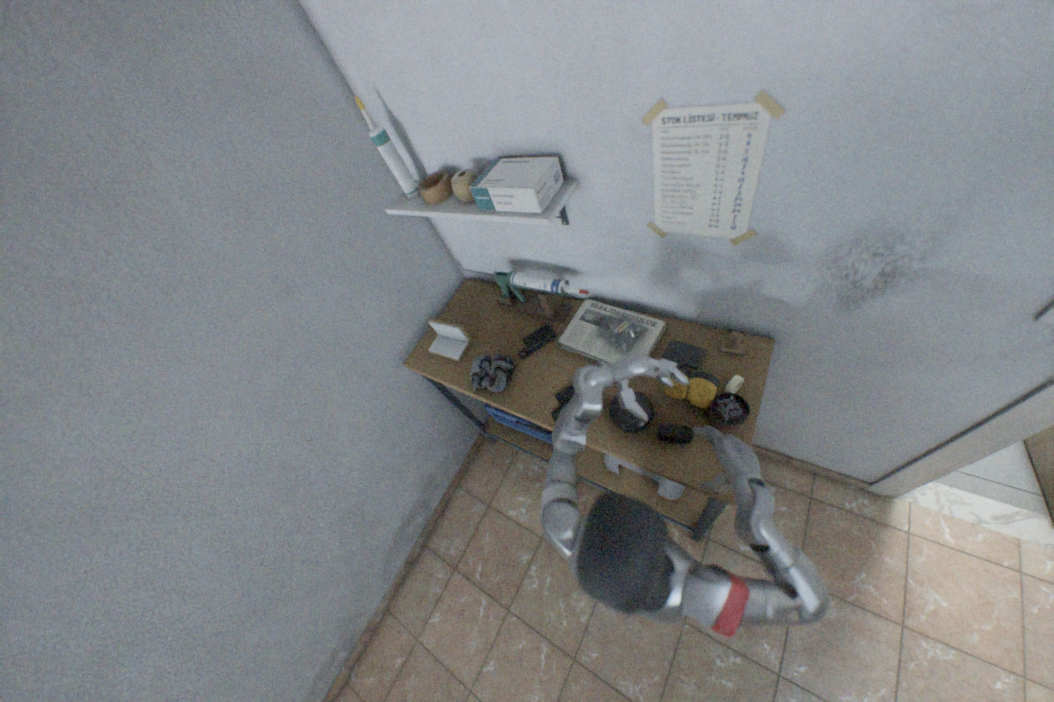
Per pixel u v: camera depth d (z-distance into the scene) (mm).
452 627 1540
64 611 704
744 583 527
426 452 1664
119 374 721
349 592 1449
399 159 1027
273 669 1210
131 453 766
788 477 1482
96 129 608
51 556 674
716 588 515
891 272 675
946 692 986
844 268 719
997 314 627
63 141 576
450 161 1042
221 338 874
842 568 1254
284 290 977
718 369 966
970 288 619
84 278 644
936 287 651
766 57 516
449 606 1595
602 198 887
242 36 754
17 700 651
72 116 577
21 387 599
